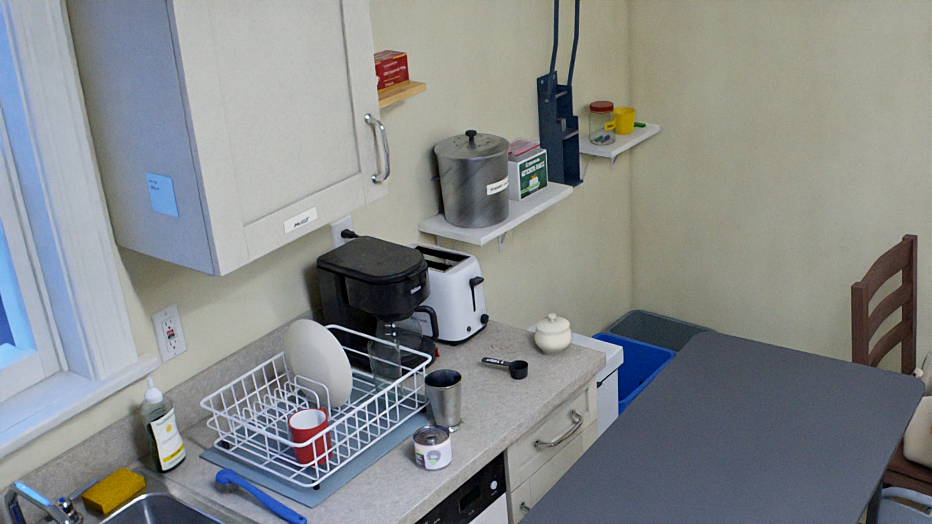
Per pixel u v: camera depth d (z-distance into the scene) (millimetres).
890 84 3152
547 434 2535
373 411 2398
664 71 3537
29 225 2010
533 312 3487
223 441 2268
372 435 2316
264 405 2295
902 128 3192
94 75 1900
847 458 1962
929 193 3237
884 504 2391
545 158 3053
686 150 3626
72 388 2107
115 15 1793
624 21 3503
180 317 2293
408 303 2450
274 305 2525
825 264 3536
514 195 3010
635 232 3887
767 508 1843
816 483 1900
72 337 2102
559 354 2610
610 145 3400
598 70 3448
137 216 2013
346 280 2452
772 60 3319
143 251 2053
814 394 2152
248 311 2459
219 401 2422
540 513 1845
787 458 1967
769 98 3382
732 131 3503
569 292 3643
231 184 1912
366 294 2431
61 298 2059
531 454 2496
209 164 1858
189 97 1782
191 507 2113
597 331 3870
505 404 2424
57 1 1825
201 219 1903
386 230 2795
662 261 3879
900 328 3130
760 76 3364
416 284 2453
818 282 3579
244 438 2313
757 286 3713
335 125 2106
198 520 2117
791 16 3221
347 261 2466
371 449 2270
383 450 2266
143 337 2220
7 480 2007
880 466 1938
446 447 2202
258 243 2005
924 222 3286
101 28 1830
